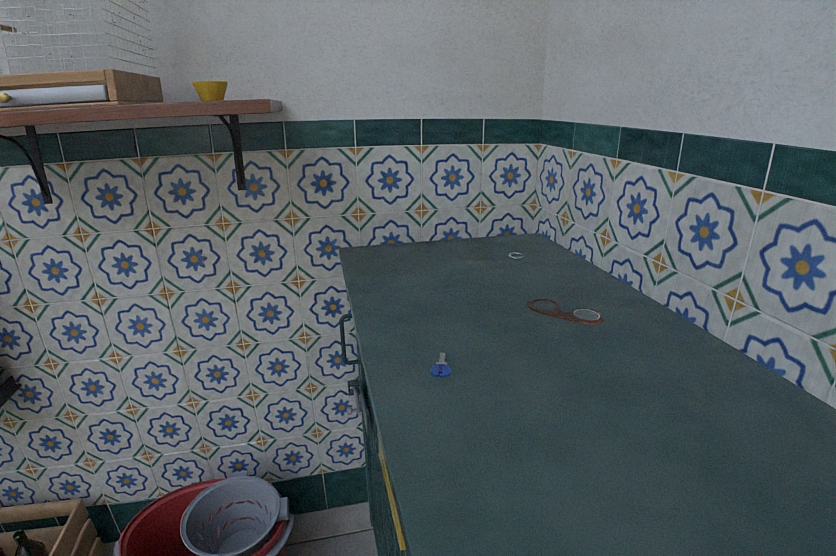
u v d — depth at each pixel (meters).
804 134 0.460
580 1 0.836
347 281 0.788
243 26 0.817
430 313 0.670
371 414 0.936
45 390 0.953
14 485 1.011
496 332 0.615
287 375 1.101
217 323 1.007
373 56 0.898
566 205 0.968
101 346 0.954
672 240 0.673
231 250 0.959
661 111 0.670
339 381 1.145
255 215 0.947
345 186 0.975
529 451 0.401
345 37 0.871
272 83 0.867
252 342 1.047
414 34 0.902
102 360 0.965
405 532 0.322
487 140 1.021
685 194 0.638
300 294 1.038
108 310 0.931
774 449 0.390
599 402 0.467
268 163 0.916
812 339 0.470
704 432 0.417
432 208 1.045
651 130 0.694
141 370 0.998
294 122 0.901
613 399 0.471
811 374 0.472
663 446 0.402
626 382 0.500
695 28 0.586
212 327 1.008
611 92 0.782
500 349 0.572
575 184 0.924
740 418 0.434
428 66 0.932
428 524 0.328
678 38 0.618
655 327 0.625
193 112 0.592
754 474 0.364
